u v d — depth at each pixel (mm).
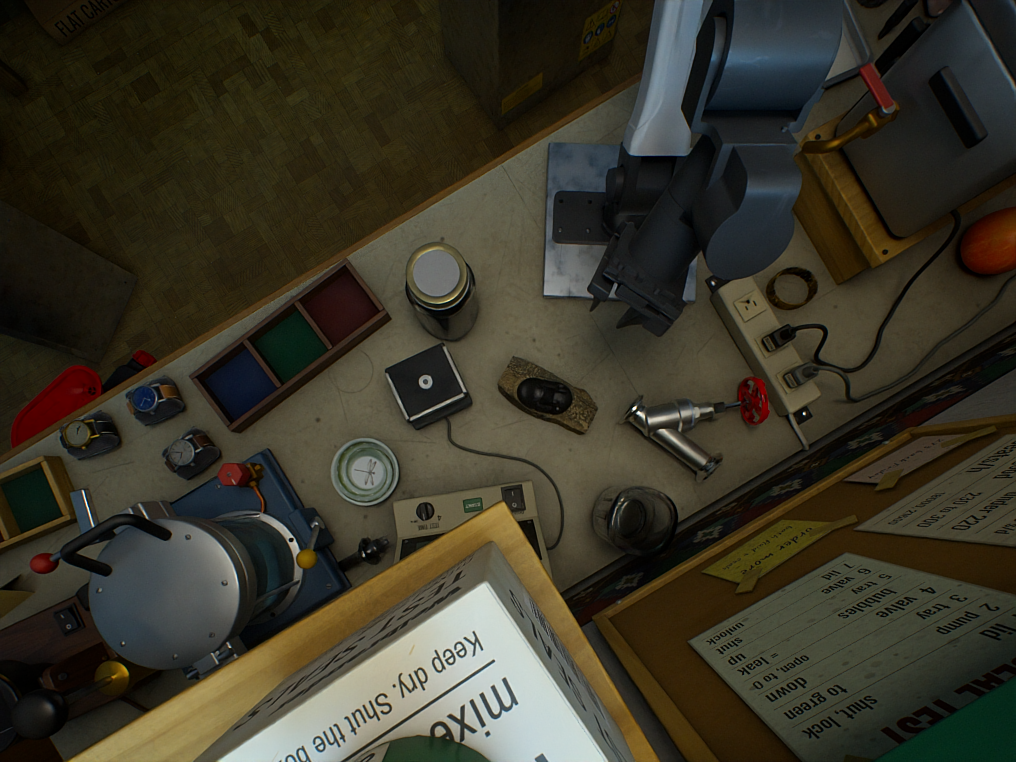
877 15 676
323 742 117
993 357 609
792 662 270
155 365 679
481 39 1301
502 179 677
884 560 317
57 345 1397
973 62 431
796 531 427
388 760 108
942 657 218
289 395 677
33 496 673
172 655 484
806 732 221
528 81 1428
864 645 252
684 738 257
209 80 1546
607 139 677
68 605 619
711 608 387
